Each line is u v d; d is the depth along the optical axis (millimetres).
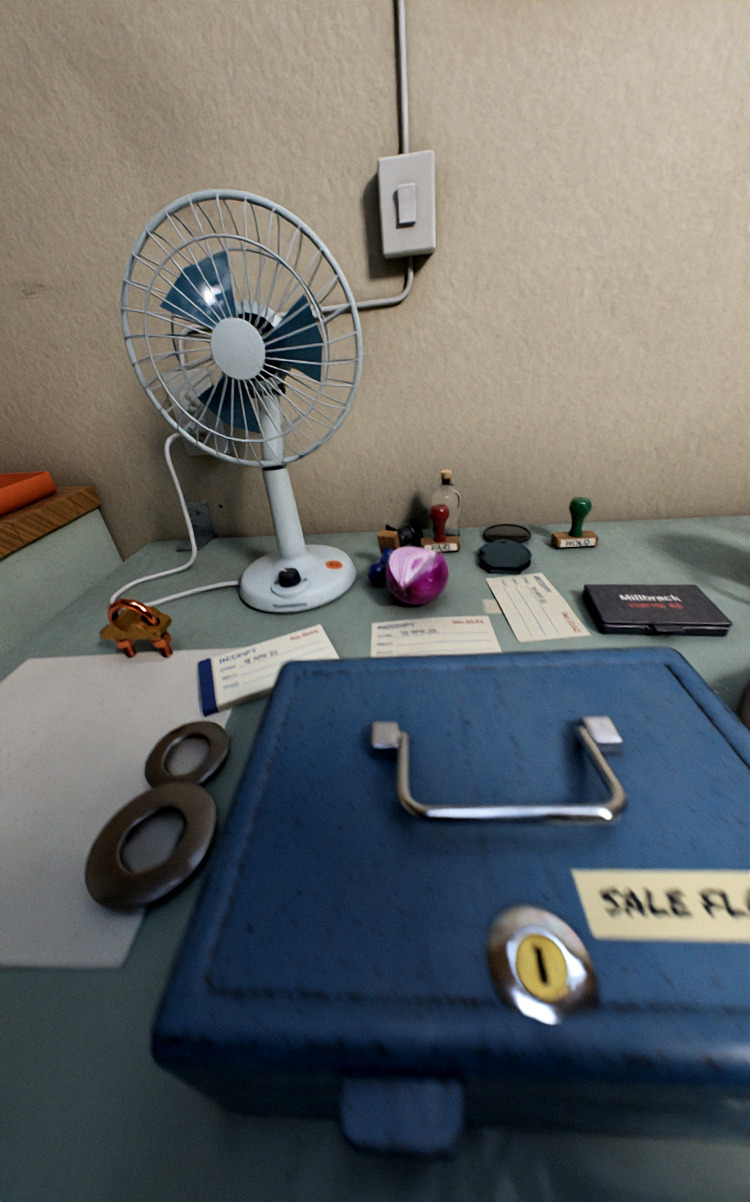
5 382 613
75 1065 184
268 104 434
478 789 185
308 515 679
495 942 137
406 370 553
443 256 486
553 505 631
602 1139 156
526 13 386
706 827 163
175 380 583
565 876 153
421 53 405
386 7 393
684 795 174
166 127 451
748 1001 122
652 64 395
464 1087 117
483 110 422
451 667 252
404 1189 150
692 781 179
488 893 151
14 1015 201
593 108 414
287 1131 164
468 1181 151
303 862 165
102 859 249
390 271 499
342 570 510
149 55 424
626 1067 113
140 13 409
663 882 148
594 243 467
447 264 490
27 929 231
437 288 503
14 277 540
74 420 633
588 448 583
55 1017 199
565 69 402
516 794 181
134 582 573
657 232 457
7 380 611
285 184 466
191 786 286
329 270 504
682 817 167
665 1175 148
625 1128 144
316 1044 121
